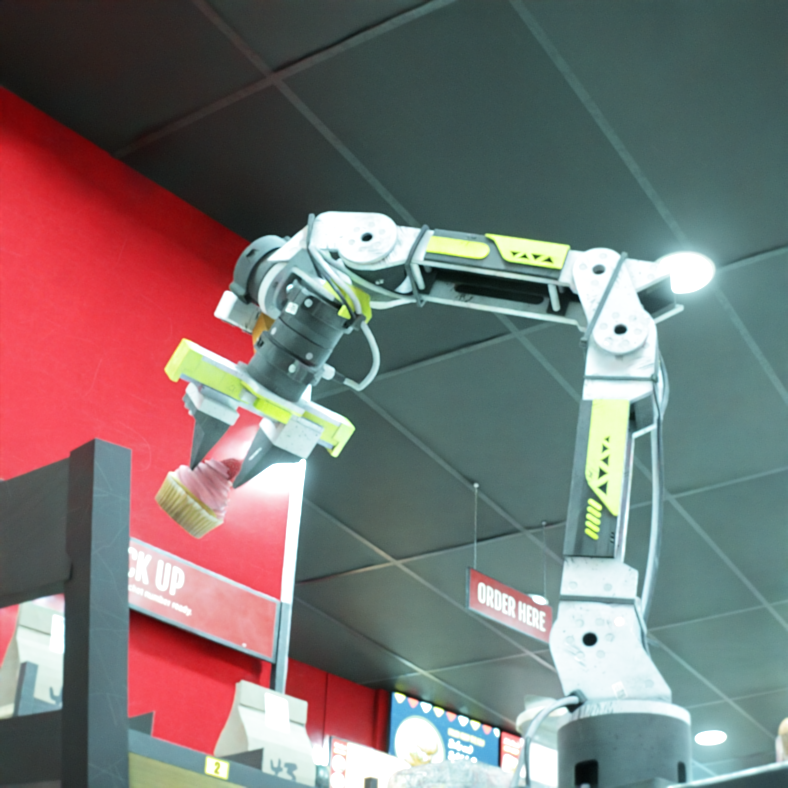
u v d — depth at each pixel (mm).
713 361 3812
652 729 805
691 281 3462
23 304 2776
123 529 530
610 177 3140
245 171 3187
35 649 2239
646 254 3394
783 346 3726
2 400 2642
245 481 1149
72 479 539
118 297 3001
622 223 3290
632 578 881
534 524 4803
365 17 2737
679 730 816
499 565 5132
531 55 2805
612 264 1027
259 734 2535
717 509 4640
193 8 2726
